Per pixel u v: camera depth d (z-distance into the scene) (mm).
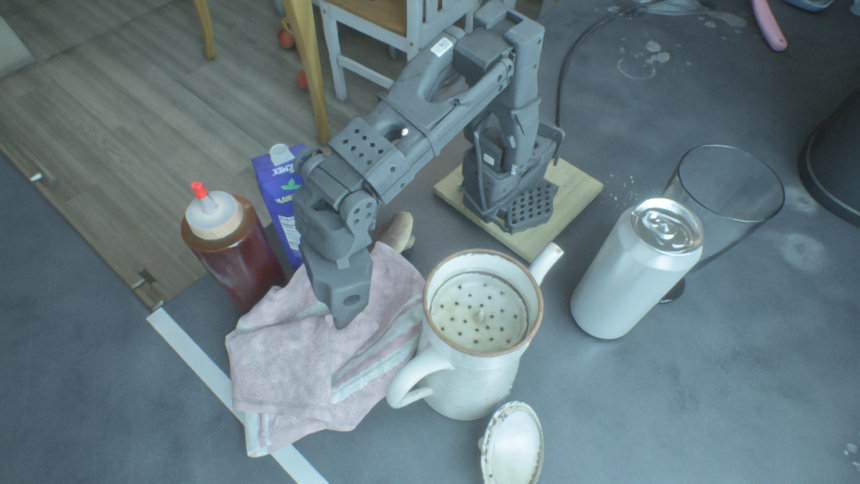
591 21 781
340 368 424
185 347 456
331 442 413
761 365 460
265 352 413
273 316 429
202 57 2165
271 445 404
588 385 445
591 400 437
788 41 761
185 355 451
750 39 762
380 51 2219
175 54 2173
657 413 432
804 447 419
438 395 392
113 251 1581
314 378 385
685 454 413
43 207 546
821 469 409
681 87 691
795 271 520
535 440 409
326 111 1982
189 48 2200
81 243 521
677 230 358
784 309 494
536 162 499
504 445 407
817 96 687
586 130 637
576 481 400
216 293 490
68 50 2172
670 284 370
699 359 462
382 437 416
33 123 1906
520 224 512
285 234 422
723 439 421
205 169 1790
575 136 630
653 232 356
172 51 2185
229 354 433
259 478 396
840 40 766
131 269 1544
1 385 433
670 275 354
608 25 776
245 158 1825
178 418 421
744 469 408
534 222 519
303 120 1949
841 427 429
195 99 2006
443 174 588
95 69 2102
